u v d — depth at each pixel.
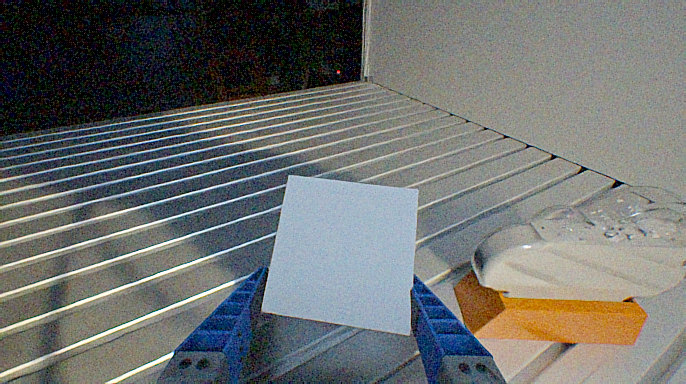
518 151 0.478
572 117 0.412
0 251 0.290
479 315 0.210
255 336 0.216
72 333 0.219
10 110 3.115
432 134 0.517
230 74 4.410
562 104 0.418
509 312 0.190
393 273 0.171
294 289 0.171
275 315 0.242
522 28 0.436
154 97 3.462
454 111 0.594
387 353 0.205
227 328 0.141
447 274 0.268
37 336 0.217
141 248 0.291
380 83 0.788
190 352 0.117
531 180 0.389
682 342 0.221
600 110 0.381
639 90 0.343
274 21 2.722
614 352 0.204
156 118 0.596
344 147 0.477
